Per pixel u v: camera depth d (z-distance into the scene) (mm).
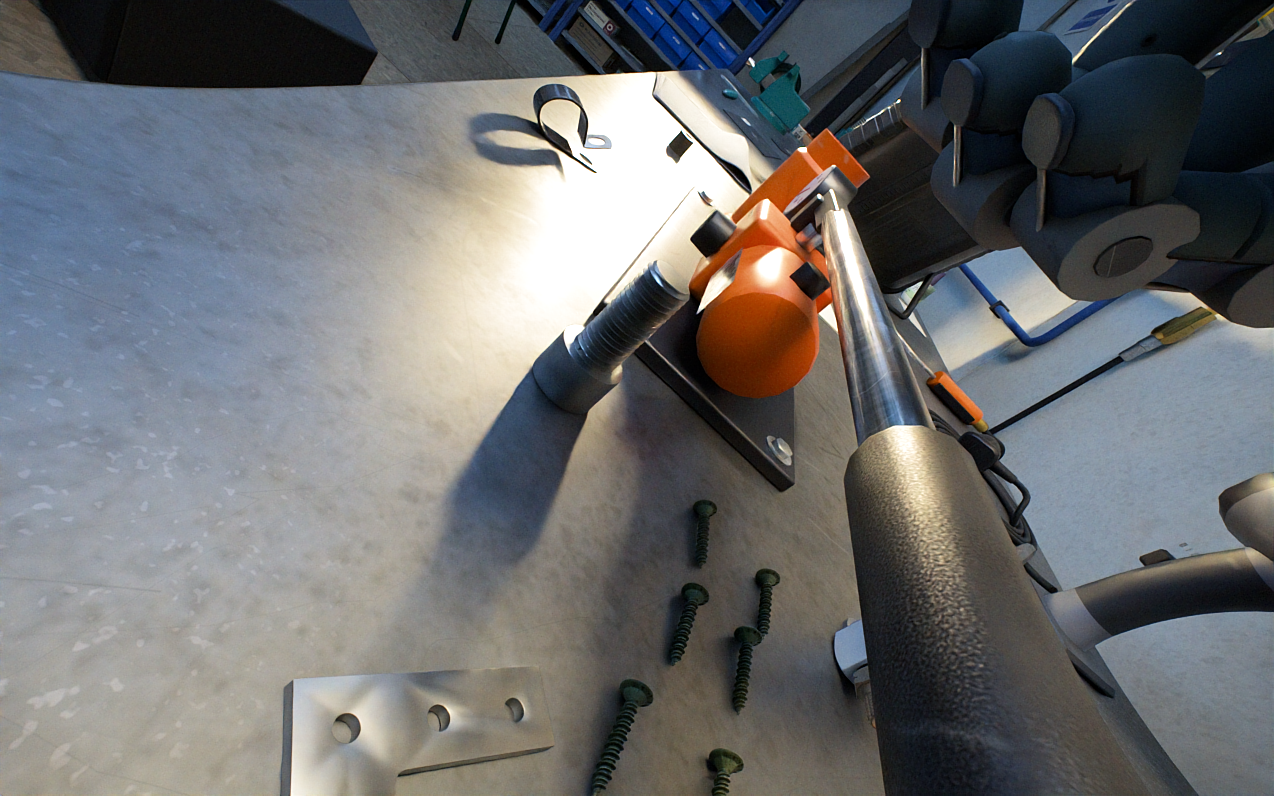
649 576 228
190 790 113
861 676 264
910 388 169
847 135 892
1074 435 885
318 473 165
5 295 143
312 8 1491
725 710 213
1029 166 164
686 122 846
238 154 219
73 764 107
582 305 325
